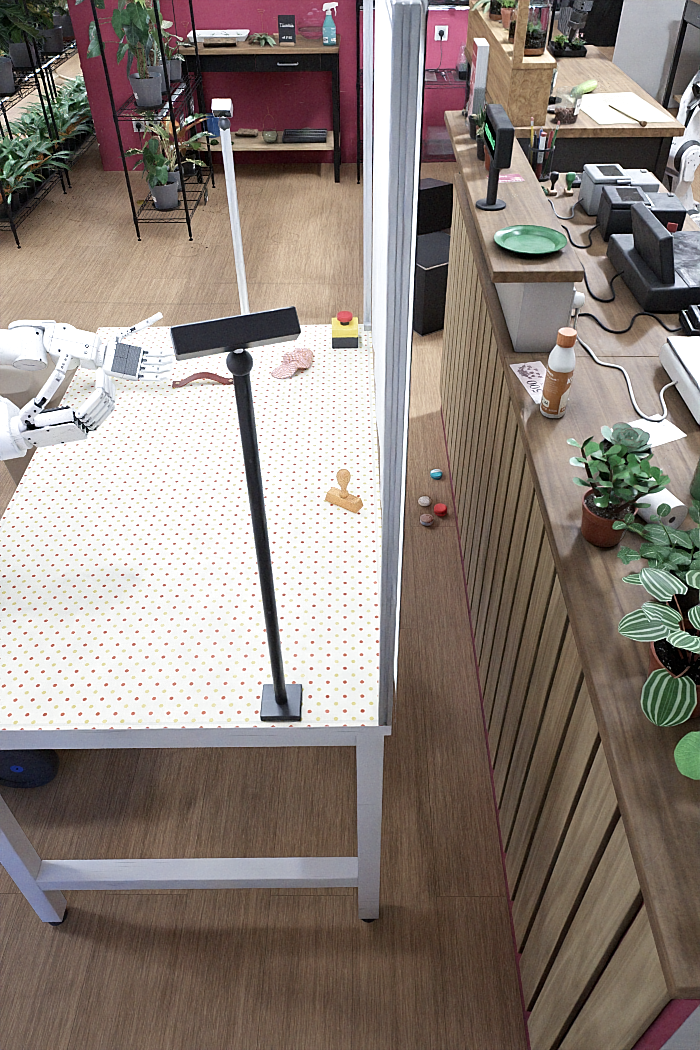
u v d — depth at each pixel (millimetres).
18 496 1543
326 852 1765
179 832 1804
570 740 1120
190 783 1898
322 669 1212
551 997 1235
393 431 787
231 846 1778
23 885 1515
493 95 3273
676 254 1858
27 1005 1538
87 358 1731
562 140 3033
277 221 4704
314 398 1803
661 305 1748
